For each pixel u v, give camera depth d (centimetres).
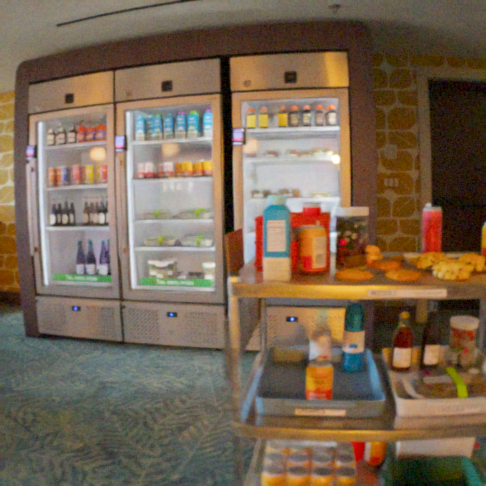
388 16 258.1
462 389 96.8
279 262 99.7
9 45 279.7
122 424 203.7
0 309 416.4
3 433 182.8
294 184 352.0
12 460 160.8
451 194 374.5
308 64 267.8
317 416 102.0
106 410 217.8
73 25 261.8
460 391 96.6
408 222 353.3
